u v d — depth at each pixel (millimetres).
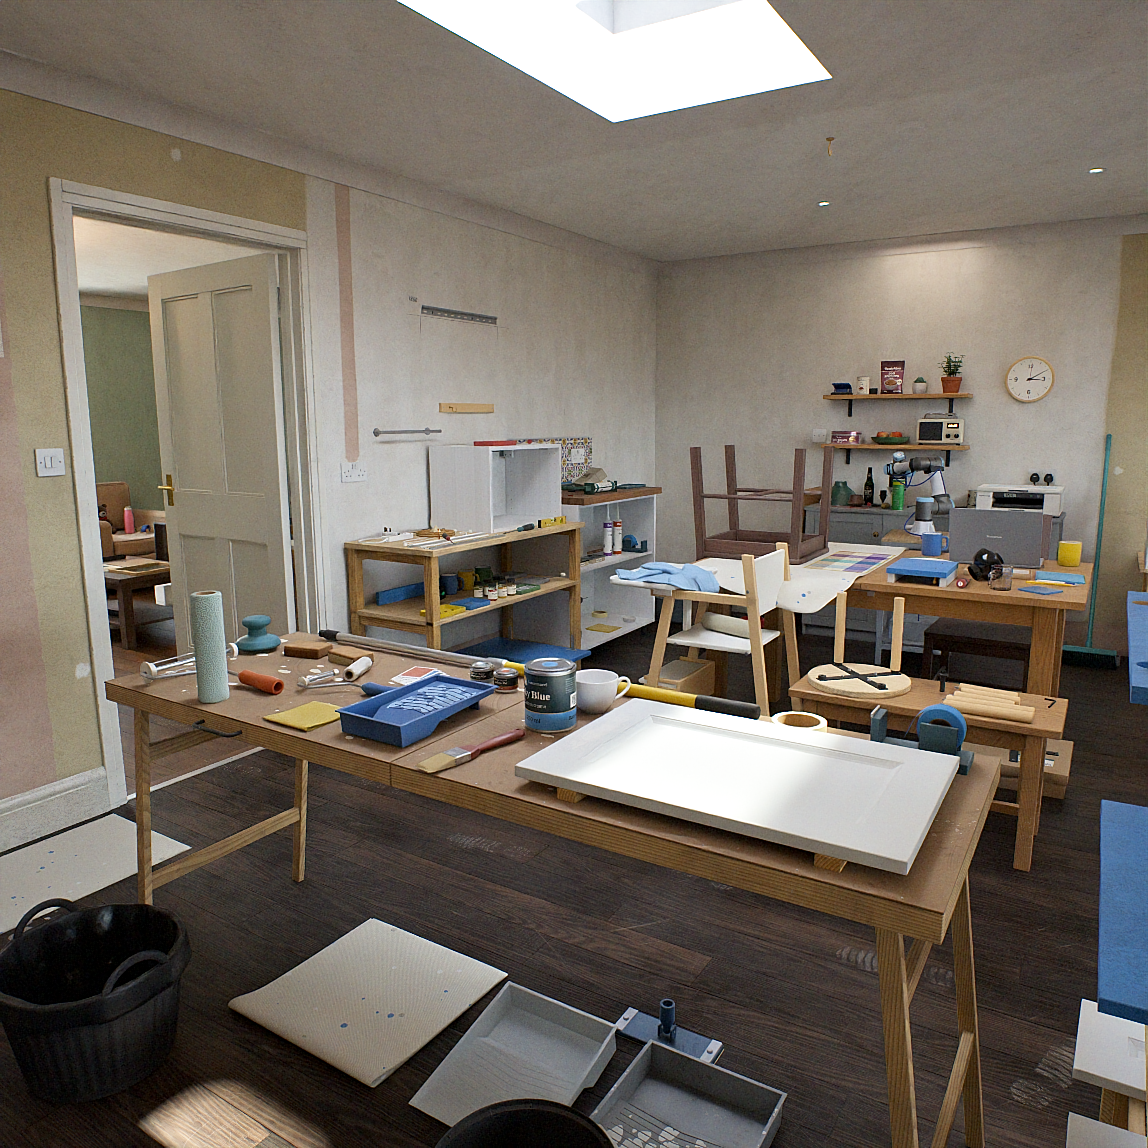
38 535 2695
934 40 2421
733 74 2865
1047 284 4770
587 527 5472
